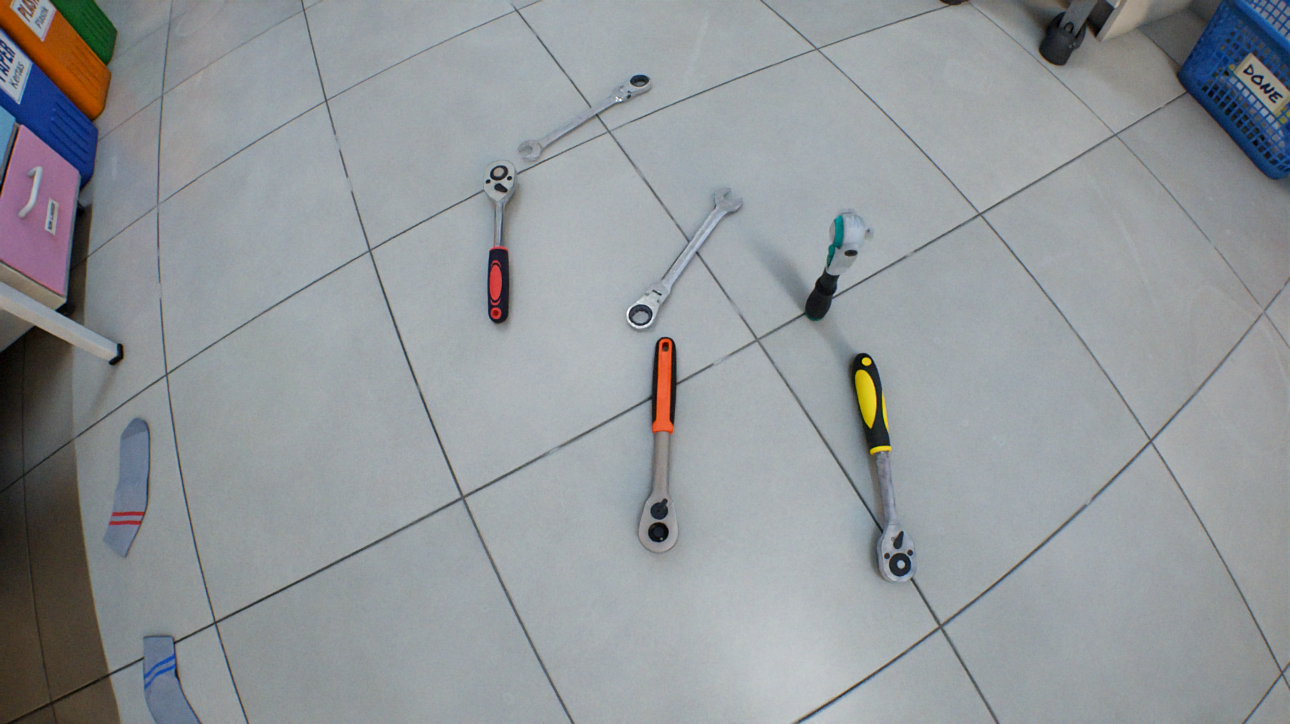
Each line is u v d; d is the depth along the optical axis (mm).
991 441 622
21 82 748
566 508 631
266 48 1029
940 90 839
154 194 892
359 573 613
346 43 995
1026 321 677
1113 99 826
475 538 623
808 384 667
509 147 838
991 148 788
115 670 564
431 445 668
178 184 892
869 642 551
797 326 696
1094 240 716
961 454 620
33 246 683
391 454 667
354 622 591
